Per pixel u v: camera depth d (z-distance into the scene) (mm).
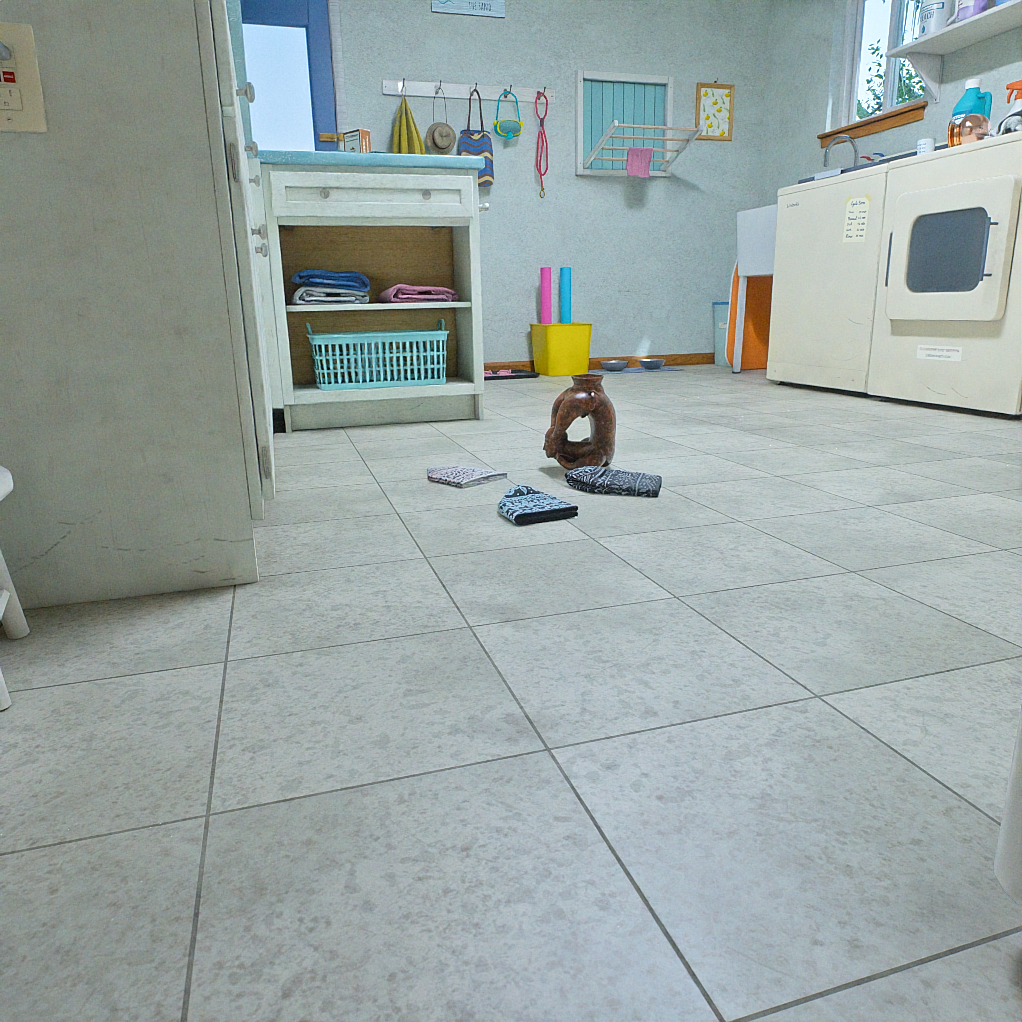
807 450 2129
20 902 549
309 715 796
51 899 551
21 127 959
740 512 1521
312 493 1761
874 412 2805
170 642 980
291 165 2429
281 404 2506
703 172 4805
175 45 991
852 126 4085
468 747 732
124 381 1069
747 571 1190
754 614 1026
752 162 4885
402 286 2671
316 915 532
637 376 4376
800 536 1359
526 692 834
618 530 1420
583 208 4637
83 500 1090
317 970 487
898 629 969
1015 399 2506
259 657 932
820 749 715
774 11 4633
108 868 581
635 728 758
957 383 2715
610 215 4697
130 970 490
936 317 2731
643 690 832
